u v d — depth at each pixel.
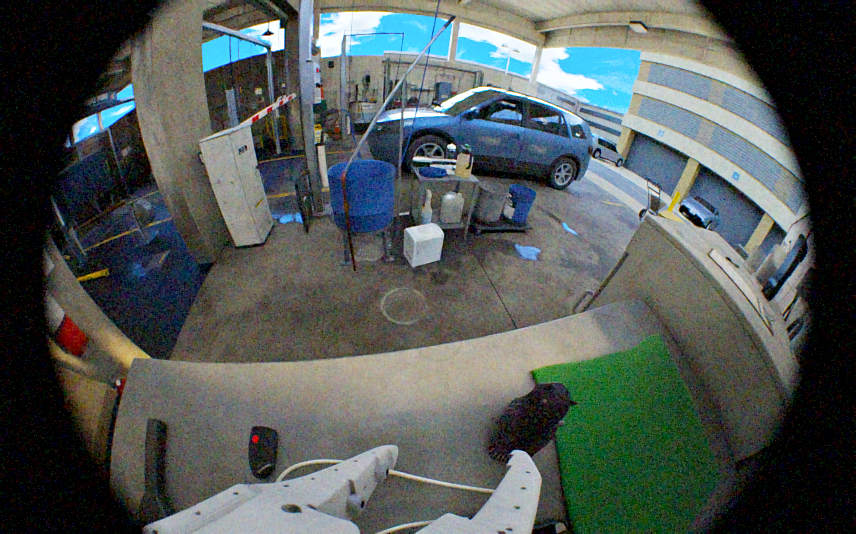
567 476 0.181
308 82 1.170
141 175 4.067
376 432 0.223
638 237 0.453
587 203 3.642
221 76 3.594
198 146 1.156
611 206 3.908
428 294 1.591
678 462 0.151
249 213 1.557
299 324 1.288
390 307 1.474
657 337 0.344
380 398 0.255
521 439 0.184
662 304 0.393
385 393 0.261
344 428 0.221
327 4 3.260
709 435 0.163
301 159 3.859
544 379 0.283
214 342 1.064
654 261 0.412
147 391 0.160
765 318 0.167
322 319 1.340
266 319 1.270
